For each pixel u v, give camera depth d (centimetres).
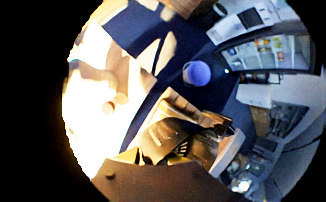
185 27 93.6
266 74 101.8
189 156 21.2
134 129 79.3
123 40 54.3
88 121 10.1
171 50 91.5
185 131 10.3
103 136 14.5
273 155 306.8
